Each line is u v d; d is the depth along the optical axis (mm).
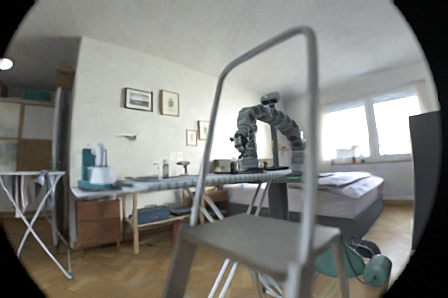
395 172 3389
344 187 2103
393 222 2434
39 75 3288
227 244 405
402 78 3394
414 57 2955
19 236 2249
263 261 321
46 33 2220
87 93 2403
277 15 2262
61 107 2563
